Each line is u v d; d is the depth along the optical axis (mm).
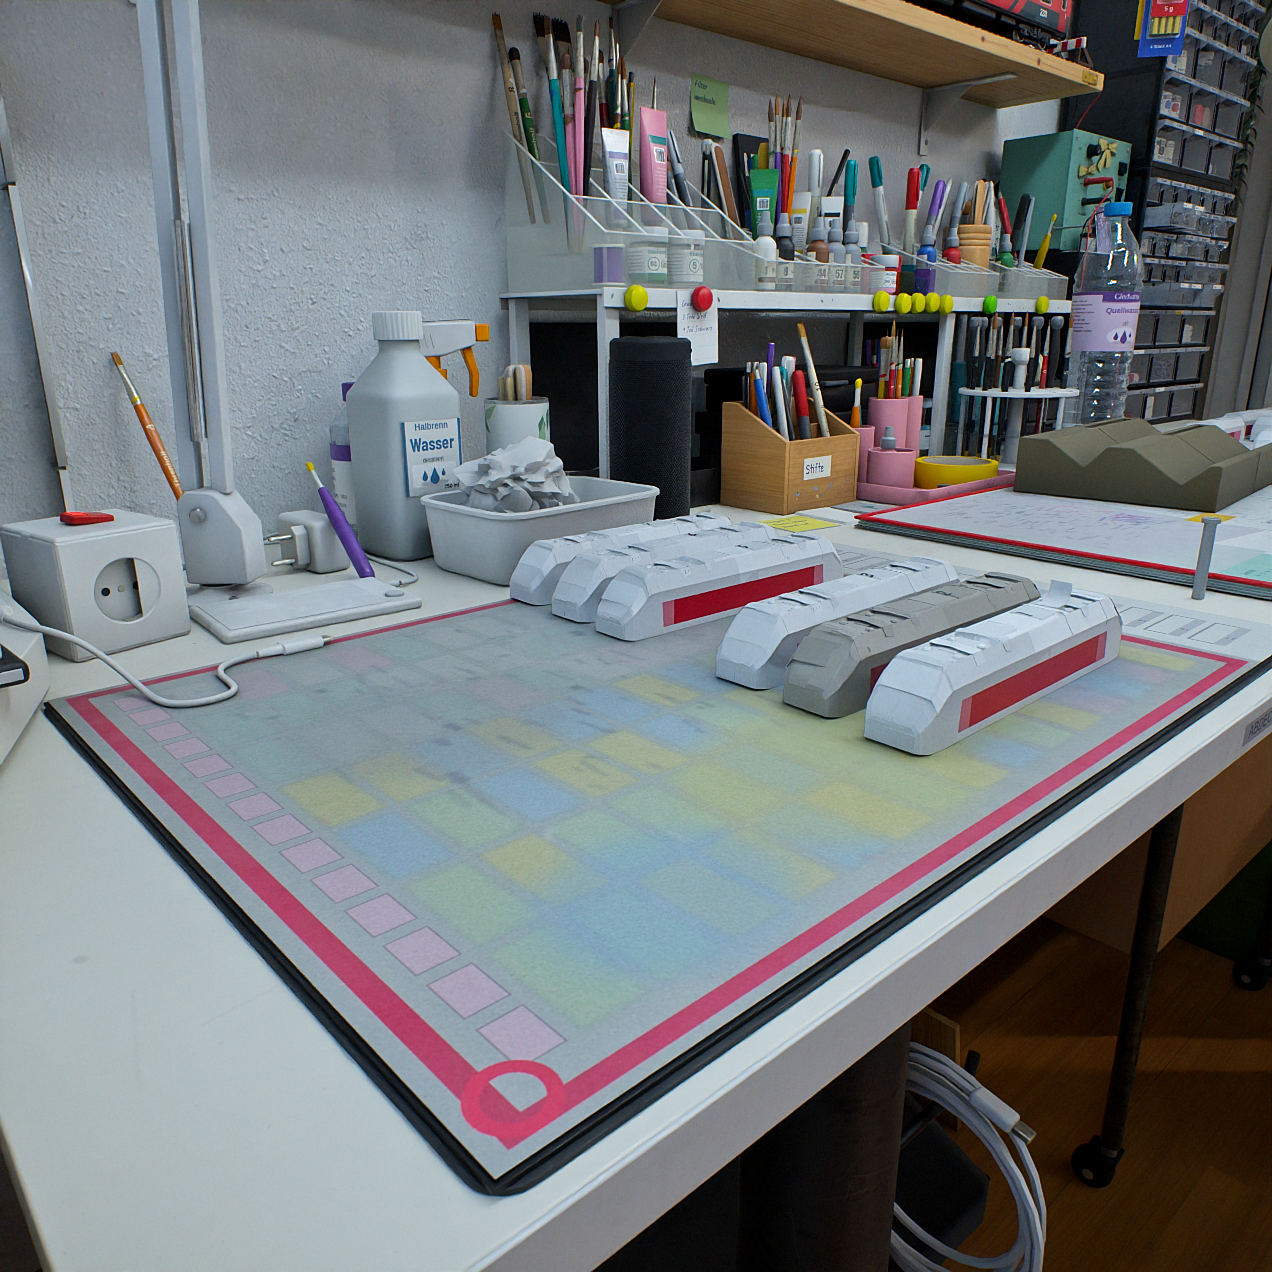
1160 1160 1125
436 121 932
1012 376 1307
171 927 322
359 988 284
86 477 802
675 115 1119
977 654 455
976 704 456
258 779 416
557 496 783
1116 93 1573
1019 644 479
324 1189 224
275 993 290
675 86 1110
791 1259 359
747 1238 375
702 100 1139
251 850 359
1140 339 1733
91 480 805
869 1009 294
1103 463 1012
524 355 1016
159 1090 253
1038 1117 1187
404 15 890
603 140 941
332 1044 269
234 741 454
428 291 965
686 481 882
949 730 442
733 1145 260
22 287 744
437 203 951
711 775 418
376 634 611
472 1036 265
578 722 474
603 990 283
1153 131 1545
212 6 787
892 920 319
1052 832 380
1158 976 1442
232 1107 248
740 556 648
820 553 695
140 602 606
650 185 980
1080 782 410
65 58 730
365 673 543
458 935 309
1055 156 1465
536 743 451
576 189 928
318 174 871
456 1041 263
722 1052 264
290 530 772
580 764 429
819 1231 351
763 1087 264
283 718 481
